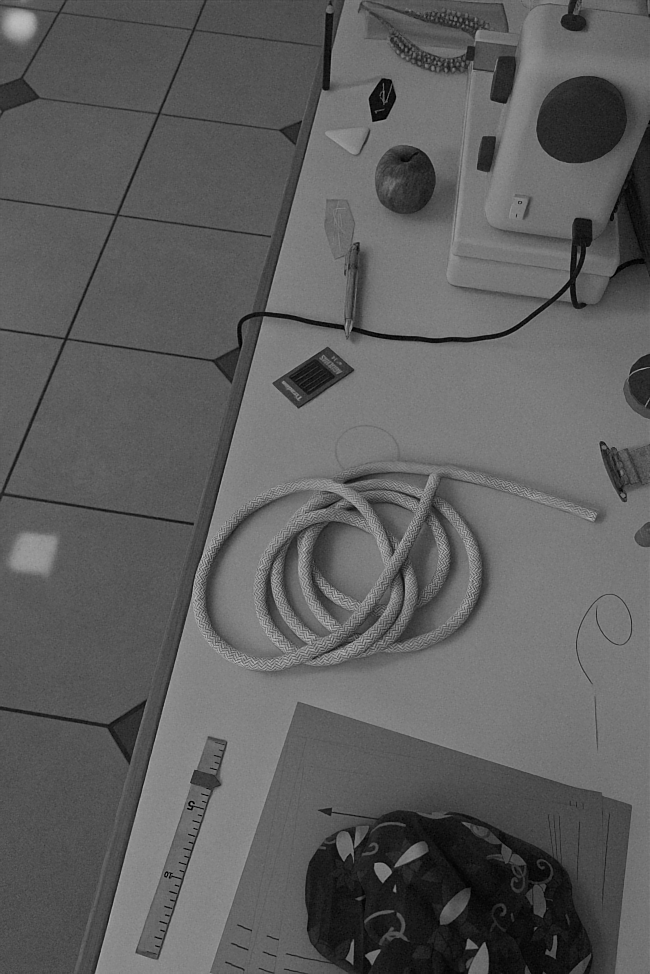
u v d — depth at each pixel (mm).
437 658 727
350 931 590
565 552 785
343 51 1183
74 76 2378
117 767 1409
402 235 996
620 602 761
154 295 1961
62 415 1775
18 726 1438
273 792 664
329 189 1033
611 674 726
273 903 622
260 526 787
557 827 657
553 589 765
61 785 1391
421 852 570
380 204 1023
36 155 2198
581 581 771
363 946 585
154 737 684
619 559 784
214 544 763
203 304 1952
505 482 809
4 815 1364
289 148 2253
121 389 1816
